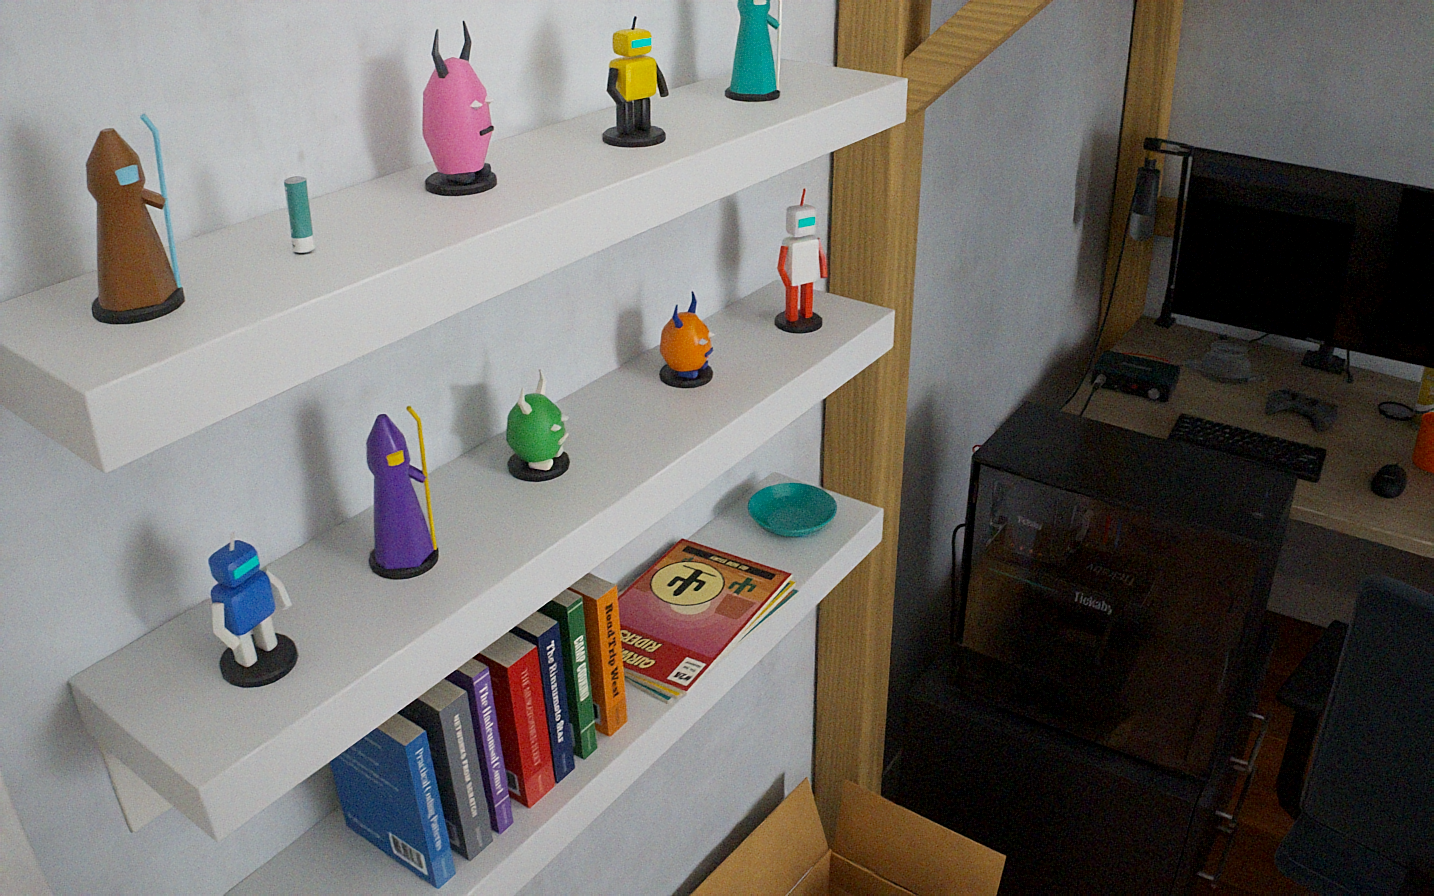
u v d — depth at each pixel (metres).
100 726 0.724
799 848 1.784
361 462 0.944
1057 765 1.812
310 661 0.775
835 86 1.240
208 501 0.815
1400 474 2.106
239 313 0.648
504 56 0.988
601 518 0.977
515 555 0.912
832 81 1.263
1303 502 2.071
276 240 0.760
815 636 1.826
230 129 0.769
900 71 1.442
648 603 1.276
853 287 1.571
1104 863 1.831
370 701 0.777
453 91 0.835
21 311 0.635
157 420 0.591
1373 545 2.767
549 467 1.019
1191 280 2.395
